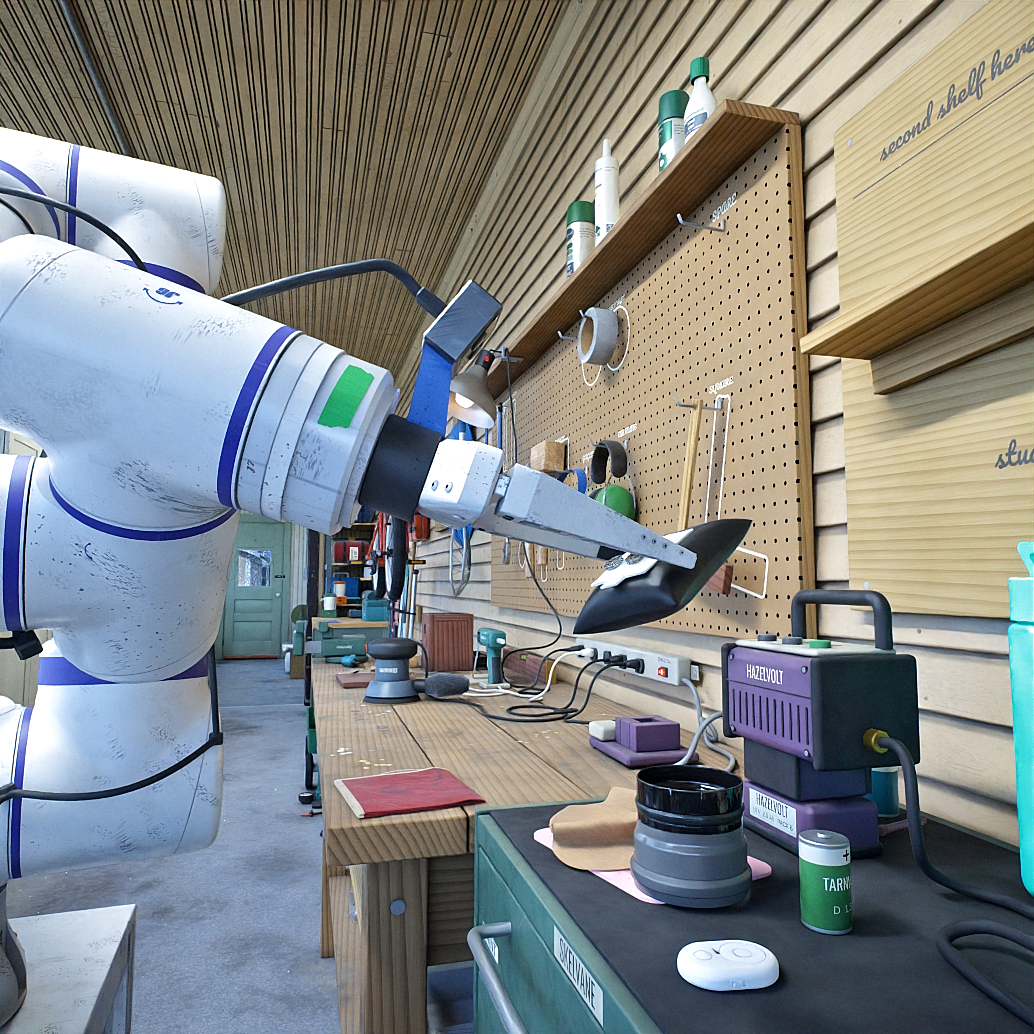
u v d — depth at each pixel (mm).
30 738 702
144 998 2102
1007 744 728
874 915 533
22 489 401
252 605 11318
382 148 2604
